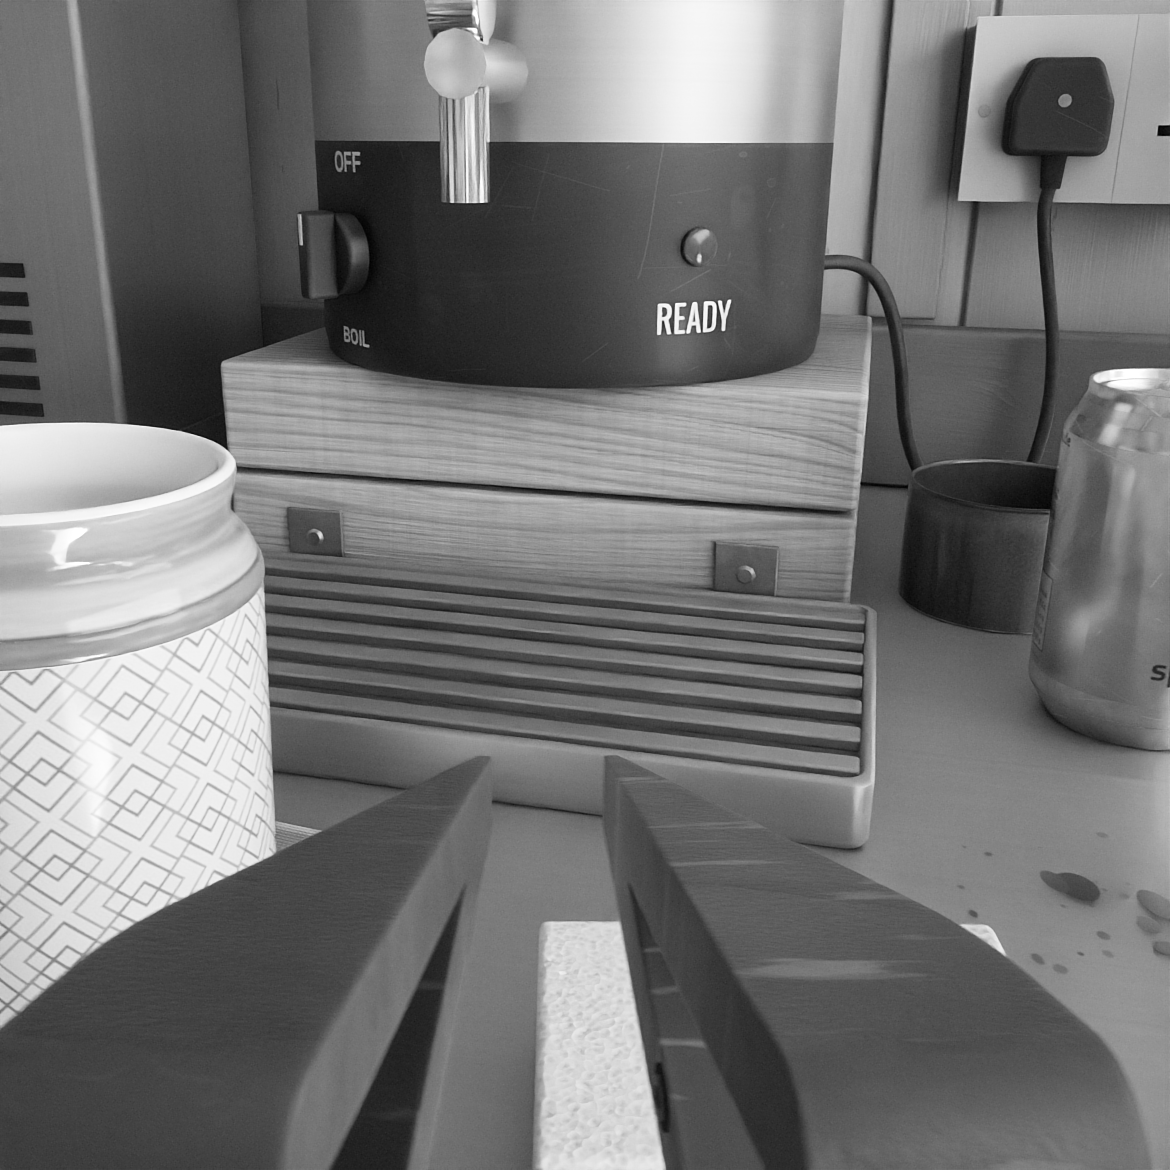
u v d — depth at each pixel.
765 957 0.084
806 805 0.334
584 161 0.414
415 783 0.364
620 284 0.429
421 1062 0.111
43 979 0.238
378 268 0.455
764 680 0.396
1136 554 0.370
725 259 0.439
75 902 0.234
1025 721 0.413
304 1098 0.069
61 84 0.565
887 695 0.432
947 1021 0.074
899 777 0.376
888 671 0.452
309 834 0.341
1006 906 0.313
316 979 0.080
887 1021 0.074
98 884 0.235
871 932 0.088
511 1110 0.247
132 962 0.082
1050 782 0.374
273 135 0.735
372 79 0.432
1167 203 0.598
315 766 0.371
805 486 0.454
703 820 0.116
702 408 0.454
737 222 0.437
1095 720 0.392
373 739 0.363
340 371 0.486
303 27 0.709
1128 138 0.593
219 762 0.247
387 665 0.408
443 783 0.129
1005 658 0.463
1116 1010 0.276
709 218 0.431
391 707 0.373
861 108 0.650
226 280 0.701
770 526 0.462
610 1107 0.205
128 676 0.225
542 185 0.417
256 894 0.095
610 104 0.409
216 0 0.665
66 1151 0.066
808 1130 0.067
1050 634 0.401
